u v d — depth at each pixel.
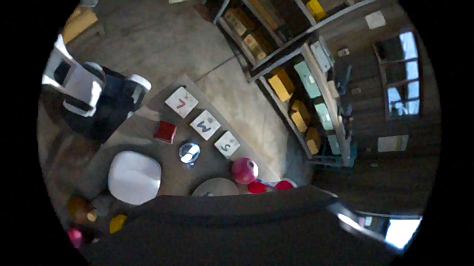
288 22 1.088
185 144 0.262
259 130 1.475
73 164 0.416
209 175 0.298
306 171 2.095
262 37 1.295
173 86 0.268
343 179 1.748
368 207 1.089
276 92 1.397
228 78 1.292
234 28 1.215
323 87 0.931
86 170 0.137
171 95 0.252
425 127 0.513
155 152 0.233
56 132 0.322
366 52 0.780
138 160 0.189
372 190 1.203
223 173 0.321
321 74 0.895
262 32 1.356
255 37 1.217
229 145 0.325
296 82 1.633
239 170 0.286
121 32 0.662
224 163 0.326
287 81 1.507
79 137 0.479
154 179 0.201
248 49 1.334
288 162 1.767
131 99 0.621
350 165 1.663
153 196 0.195
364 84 1.018
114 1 0.522
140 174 0.187
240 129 1.314
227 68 1.298
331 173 2.015
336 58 0.981
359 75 1.000
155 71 0.871
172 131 0.241
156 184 0.202
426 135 0.518
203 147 0.298
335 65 1.126
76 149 0.452
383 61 1.833
